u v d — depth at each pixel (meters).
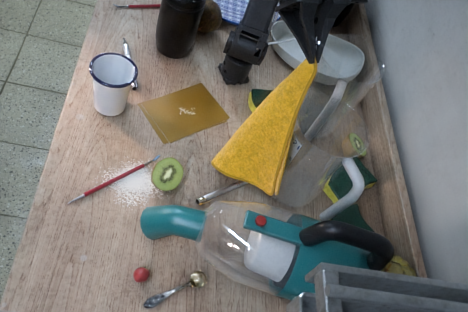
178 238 0.760
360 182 0.707
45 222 0.712
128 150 0.828
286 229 0.665
